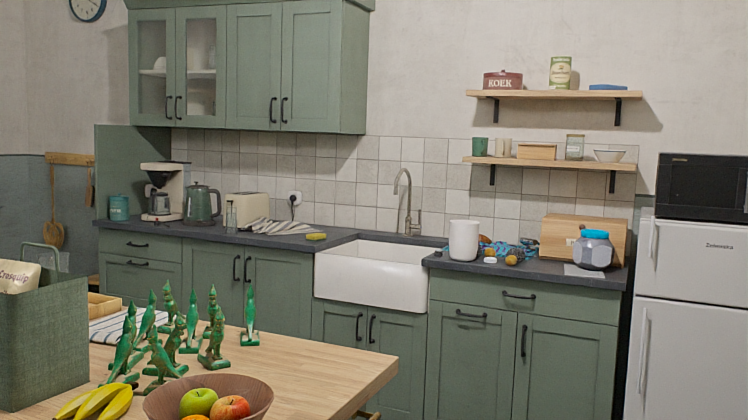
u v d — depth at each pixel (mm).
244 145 3814
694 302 2393
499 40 3156
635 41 2911
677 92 2862
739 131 2780
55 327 1299
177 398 1217
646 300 2428
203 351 1608
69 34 4305
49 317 1284
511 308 2669
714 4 2774
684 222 2407
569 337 2592
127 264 3516
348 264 2936
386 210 3480
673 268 2379
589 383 2577
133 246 3485
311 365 1537
